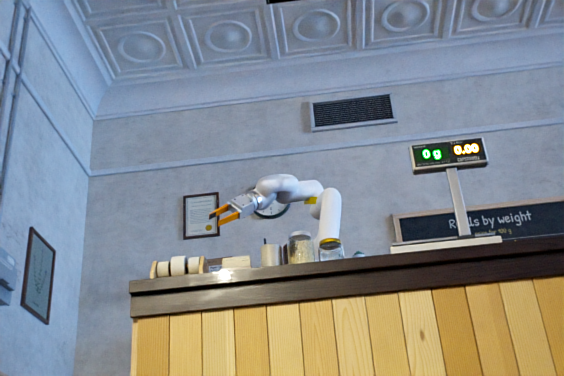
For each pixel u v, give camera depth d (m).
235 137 4.840
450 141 2.391
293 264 2.058
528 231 4.267
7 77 3.627
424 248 2.226
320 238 2.505
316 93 4.928
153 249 4.490
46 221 3.994
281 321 2.015
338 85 4.919
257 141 4.805
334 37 4.700
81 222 4.570
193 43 4.654
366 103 4.860
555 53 4.842
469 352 1.917
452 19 4.618
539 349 1.900
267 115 4.901
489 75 4.868
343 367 1.932
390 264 2.026
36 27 4.152
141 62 4.781
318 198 2.649
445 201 4.437
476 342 1.931
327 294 2.024
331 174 4.619
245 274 2.058
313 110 4.879
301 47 4.768
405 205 4.453
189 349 2.003
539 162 4.501
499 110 4.722
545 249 1.999
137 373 1.984
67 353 4.092
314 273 2.038
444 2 4.476
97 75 4.827
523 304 1.965
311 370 1.937
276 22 4.532
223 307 2.039
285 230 4.457
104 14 4.362
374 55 4.849
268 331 2.005
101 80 4.881
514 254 2.012
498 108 4.730
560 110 4.672
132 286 2.078
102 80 4.883
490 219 4.331
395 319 1.982
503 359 1.897
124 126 4.985
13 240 3.545
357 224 4.424
